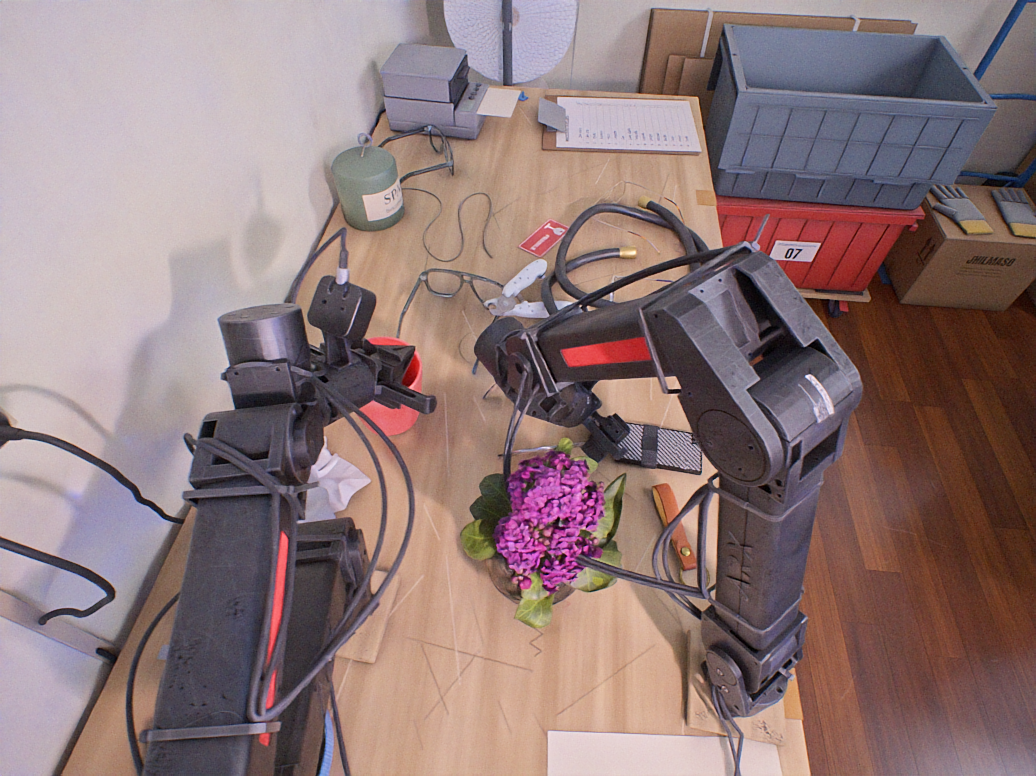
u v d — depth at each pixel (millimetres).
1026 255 1824
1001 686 1299
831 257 1793
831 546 1494
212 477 382
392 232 1044
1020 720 1258
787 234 1742
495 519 603
